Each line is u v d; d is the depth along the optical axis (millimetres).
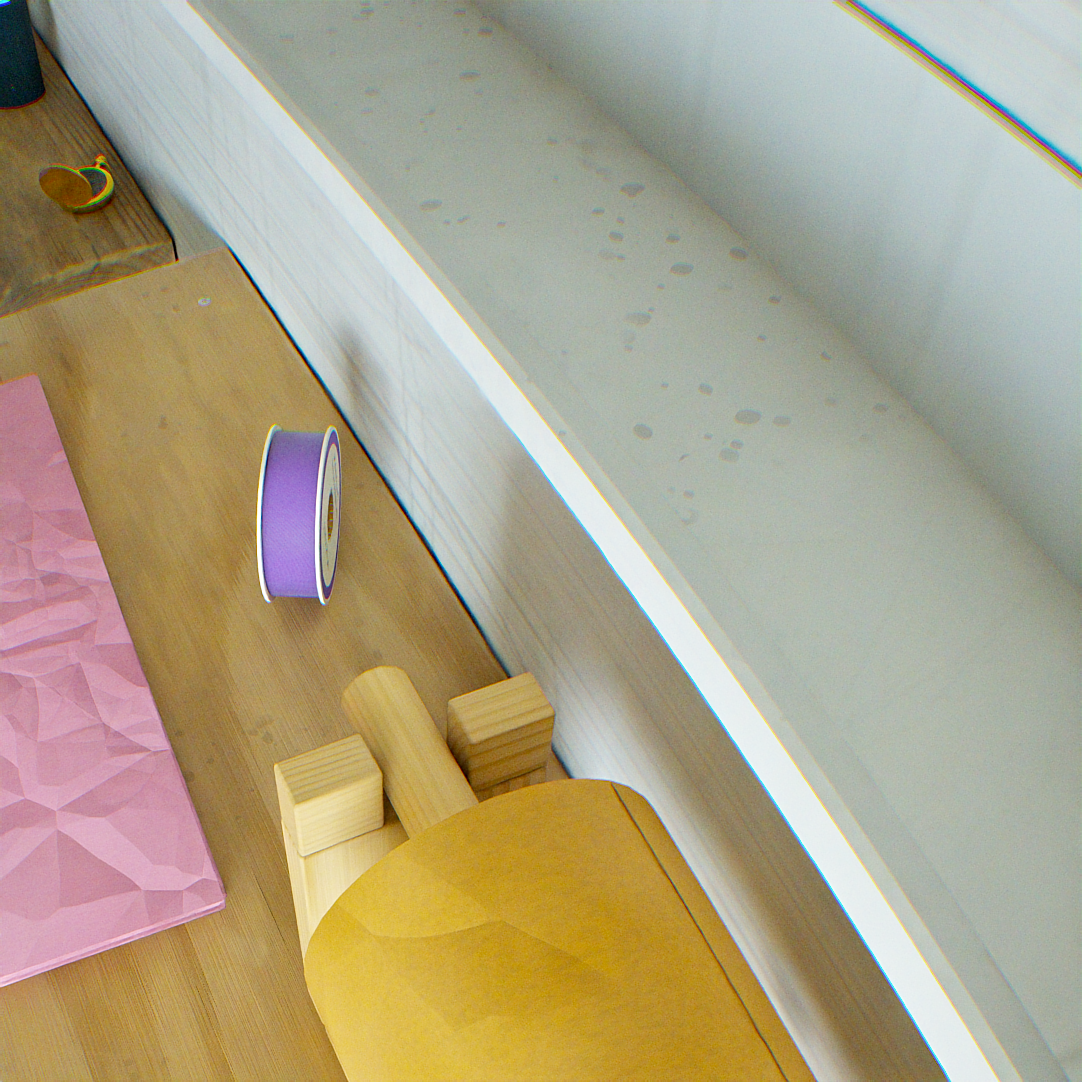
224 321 755
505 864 354
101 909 566
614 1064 327
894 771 232
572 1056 330
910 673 242
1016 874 222
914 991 174
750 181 291
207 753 613
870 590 251
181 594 657
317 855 434
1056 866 222
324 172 262
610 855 358
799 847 421
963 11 211
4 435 704
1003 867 222
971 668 242
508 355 224
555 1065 331
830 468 267
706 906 369
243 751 612
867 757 234
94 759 600
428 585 650
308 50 360
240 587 656
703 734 457
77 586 648
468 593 637
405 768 418
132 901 567
